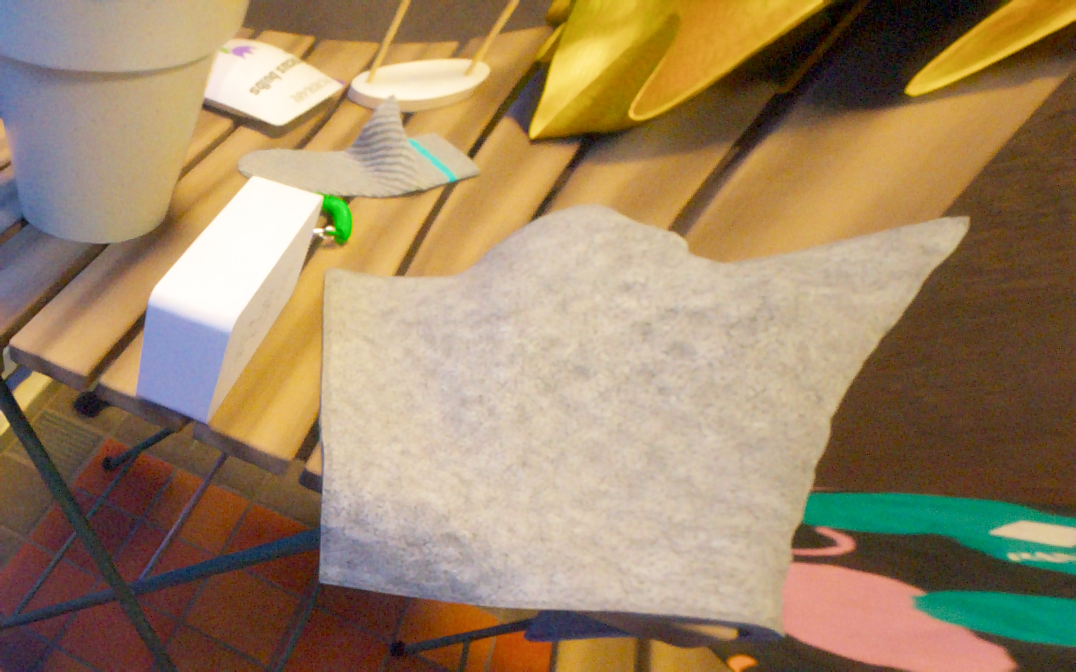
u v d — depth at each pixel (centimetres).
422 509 32.3
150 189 42.9
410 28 74.9
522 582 30.6
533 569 30.5
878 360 81.6
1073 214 74.9
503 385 34.2
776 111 51.3
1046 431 84.2
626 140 51.1
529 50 59.8
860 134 47.0
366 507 33.1
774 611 29.5
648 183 48.0
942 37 50.2
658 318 34.5
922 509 63.0
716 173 74.6
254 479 125.2
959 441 85.5
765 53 53.1
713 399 34.1
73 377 39.2
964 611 58.2
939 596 58.9
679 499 32.5
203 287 31.5
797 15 48.4
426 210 48.9
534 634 42.2
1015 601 58.8
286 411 36.6
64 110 37.3
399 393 36.8
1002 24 48.6
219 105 57.6
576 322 34.6
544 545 30.8
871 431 85.8
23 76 36.7
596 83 50.4
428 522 32.1
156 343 33.2
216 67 57.3
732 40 48.9
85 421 134.1
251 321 33.8
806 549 61.2
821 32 53.0
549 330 34.4
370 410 36.1
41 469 57.2
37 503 122.4
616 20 51.7
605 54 51.8
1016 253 76.3
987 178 73.8
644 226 36.2
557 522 31.8
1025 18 48.2
